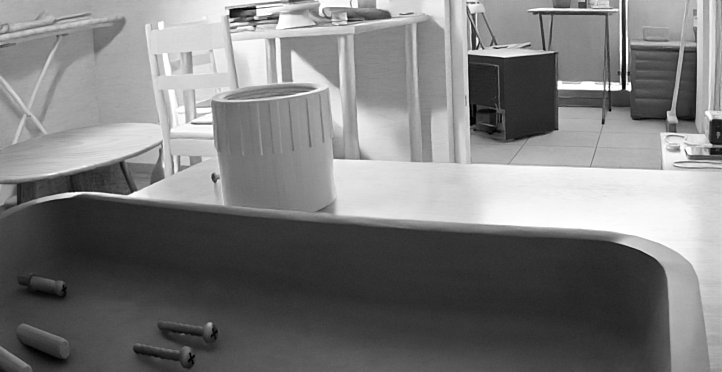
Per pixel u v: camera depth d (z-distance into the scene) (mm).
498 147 3639
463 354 204
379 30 2770
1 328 191
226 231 243
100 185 2059
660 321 173
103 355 187
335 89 2878
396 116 2848
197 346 202
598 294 212
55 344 175
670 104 4237
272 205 339
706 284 254
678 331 151
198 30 1821
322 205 358
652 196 369
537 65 3777
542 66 3803
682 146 1429
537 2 4785
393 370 195
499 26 4887
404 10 2726
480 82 3804
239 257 242
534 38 4856
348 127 2109
